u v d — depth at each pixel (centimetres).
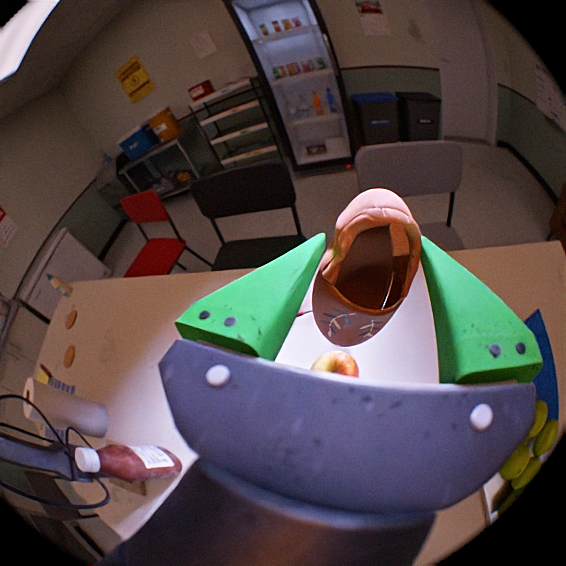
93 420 33.3
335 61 101.9
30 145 136.3
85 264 191.3
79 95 165.7
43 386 26.2
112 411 39.4
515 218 83.9
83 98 171.4
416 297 33.2
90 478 17.4
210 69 160.3
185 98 189.3
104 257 266.9
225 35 127.4
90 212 244.7
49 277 75.7
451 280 6.1
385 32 92.7
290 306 8.3
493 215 96.7
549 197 62.1
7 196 120.0
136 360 47.1
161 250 127.1
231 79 169.4
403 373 27.0
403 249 8.4
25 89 78.3
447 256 7.6
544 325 13.5
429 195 132.2
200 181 81.8
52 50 60.8
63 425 25.3
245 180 77.0
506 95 66.5
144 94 180.7
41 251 173.4
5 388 70.9
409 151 52.3
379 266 14.0
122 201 117.2
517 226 80.5
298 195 184.6
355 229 10.1
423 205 129.5
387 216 8.7
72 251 176.1
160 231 238.3
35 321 126.4
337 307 11.9
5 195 116.9
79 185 223.5
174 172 256.4
